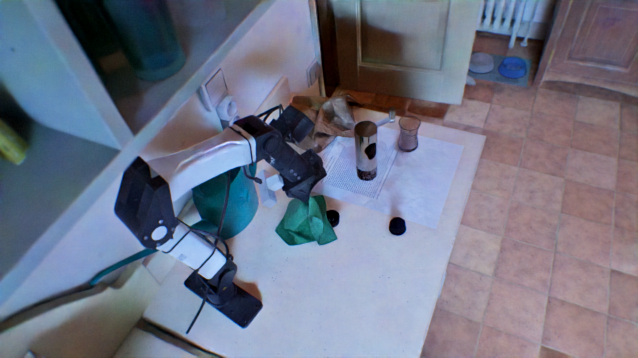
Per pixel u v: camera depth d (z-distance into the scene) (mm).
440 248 1074
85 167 394
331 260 1082
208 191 1024
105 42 519
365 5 2363
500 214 2164
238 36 519
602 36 2335
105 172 391
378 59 2599
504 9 2948
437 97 2665
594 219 2098
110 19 552
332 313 998
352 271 1058
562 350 1750
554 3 2793
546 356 1741
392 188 1201
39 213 365
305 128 901
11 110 439
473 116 2596
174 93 447
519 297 1899
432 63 2498
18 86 391
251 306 1016
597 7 2244
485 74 2812
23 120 443
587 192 2195
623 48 2336
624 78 2447
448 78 2538
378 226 1130
